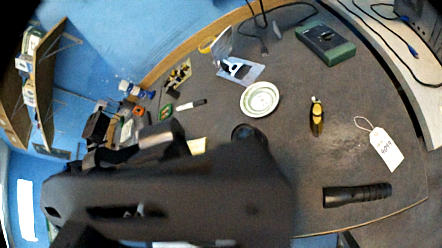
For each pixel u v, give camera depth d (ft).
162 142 0.193
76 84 1.576
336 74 0.850
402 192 0.511
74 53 1.004
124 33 1.241
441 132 0.304
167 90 1.540
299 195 0.865
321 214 0.771
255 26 1.336
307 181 0.857
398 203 0.513
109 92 2.225
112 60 1.579
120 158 0.273
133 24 1.174
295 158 0.922
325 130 0.852
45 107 1.130
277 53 1.127
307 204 0.828
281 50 1.113
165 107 1.762
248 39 1.337
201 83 1.533
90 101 2.193
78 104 2.071
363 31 0.700
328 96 0.868
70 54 0.961
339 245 2.423
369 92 0.712
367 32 0.656
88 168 0.203
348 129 0.774
